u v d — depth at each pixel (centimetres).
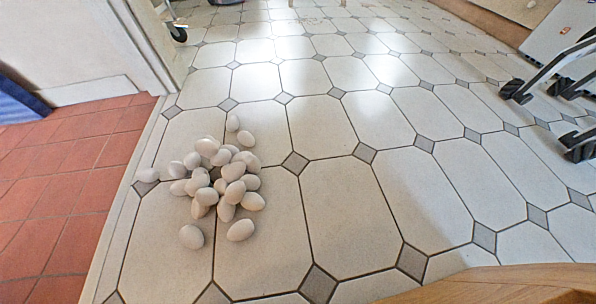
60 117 63.8
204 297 32.6
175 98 69.7
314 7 143.1
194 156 48.0
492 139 57.7
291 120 62.1
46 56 52.7
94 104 68.4
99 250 36.1
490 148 55.3
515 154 53.8
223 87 73.8
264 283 34.4
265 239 39.5
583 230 38.1
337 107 66.4
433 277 34.5
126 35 49.9
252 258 37.2
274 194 46.0
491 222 40.8
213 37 105.7
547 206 42.5
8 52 49.0
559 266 19.4
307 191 46.6
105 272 33.8
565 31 76.8
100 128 59.9
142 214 42.0
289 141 56.6
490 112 66.5
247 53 92.0
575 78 76.4
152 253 36.9
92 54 56.6
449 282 29.9
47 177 47.1
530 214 41.4
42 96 62.3
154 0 157.7
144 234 39.2
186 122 61.5
